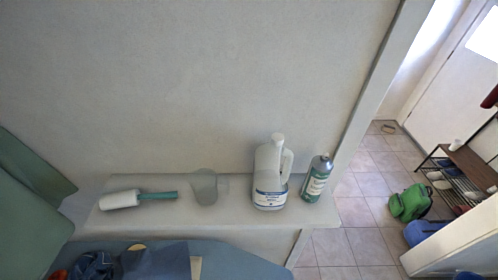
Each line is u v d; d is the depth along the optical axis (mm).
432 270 1654
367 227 2076
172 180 771
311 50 495
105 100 575
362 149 2836
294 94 575
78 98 569
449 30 2451
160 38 470
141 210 685
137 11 434
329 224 668
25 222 632
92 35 463
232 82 547
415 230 1852
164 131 655
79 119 617
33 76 525
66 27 452
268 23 454
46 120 617
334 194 2335
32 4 424
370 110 596
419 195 1918
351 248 1933
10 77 527
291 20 451
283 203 675
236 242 1248
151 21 447
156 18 443
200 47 485
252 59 507
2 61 500
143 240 1205
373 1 430
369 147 2866
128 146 695
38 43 473
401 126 3194
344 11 441
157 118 620
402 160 2711
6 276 597
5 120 615
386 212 2194
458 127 2371
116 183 756
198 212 685
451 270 1712
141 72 523
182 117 620
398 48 480
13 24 448
